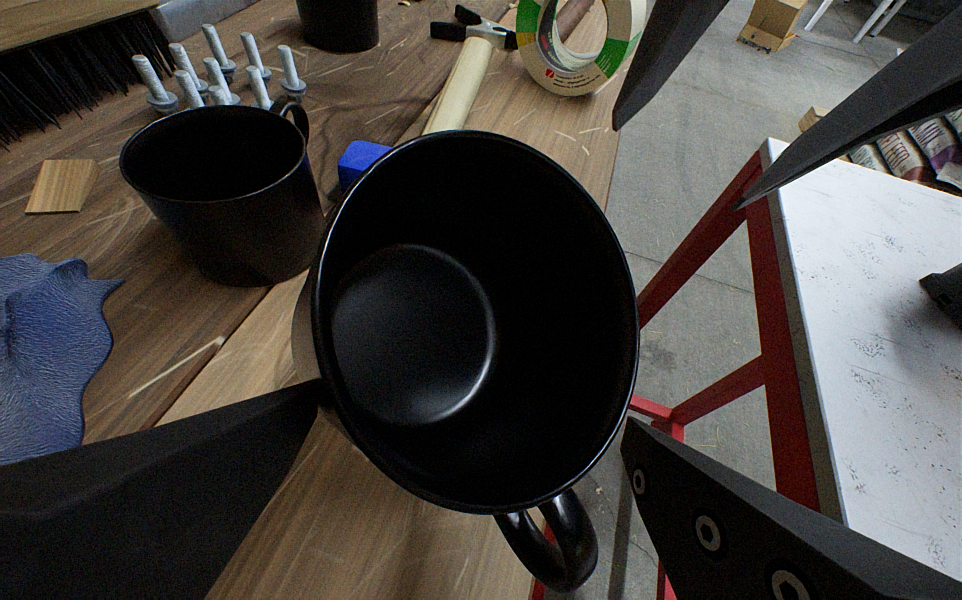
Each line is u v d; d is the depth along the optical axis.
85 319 0.201
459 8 0.496
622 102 0.099
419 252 0.145
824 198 0.393
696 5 0.096
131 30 0.312
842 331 0.289
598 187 0.342
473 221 0.131
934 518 0.216
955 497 0.225
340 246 0.073
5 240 0.229
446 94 0.338
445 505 0.070
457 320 0.149
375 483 0.183
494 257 0.145
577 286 0.121
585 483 1.053
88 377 0.189
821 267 0.329
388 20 0.480
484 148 0.092
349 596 0.158
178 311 0.218
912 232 0.380
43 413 0.166
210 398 0.194
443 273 0.149
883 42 3.954
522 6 0.388
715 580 0.065
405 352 0.136
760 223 0.403
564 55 0.434
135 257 0.235
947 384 0.273
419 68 0.421
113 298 0.217
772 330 0.324
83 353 0.193
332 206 0.283
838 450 0.232
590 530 0.091
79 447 0.052
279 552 0.163
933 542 0.208
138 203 0.259
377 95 0.378
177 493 0.055
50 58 0.284
